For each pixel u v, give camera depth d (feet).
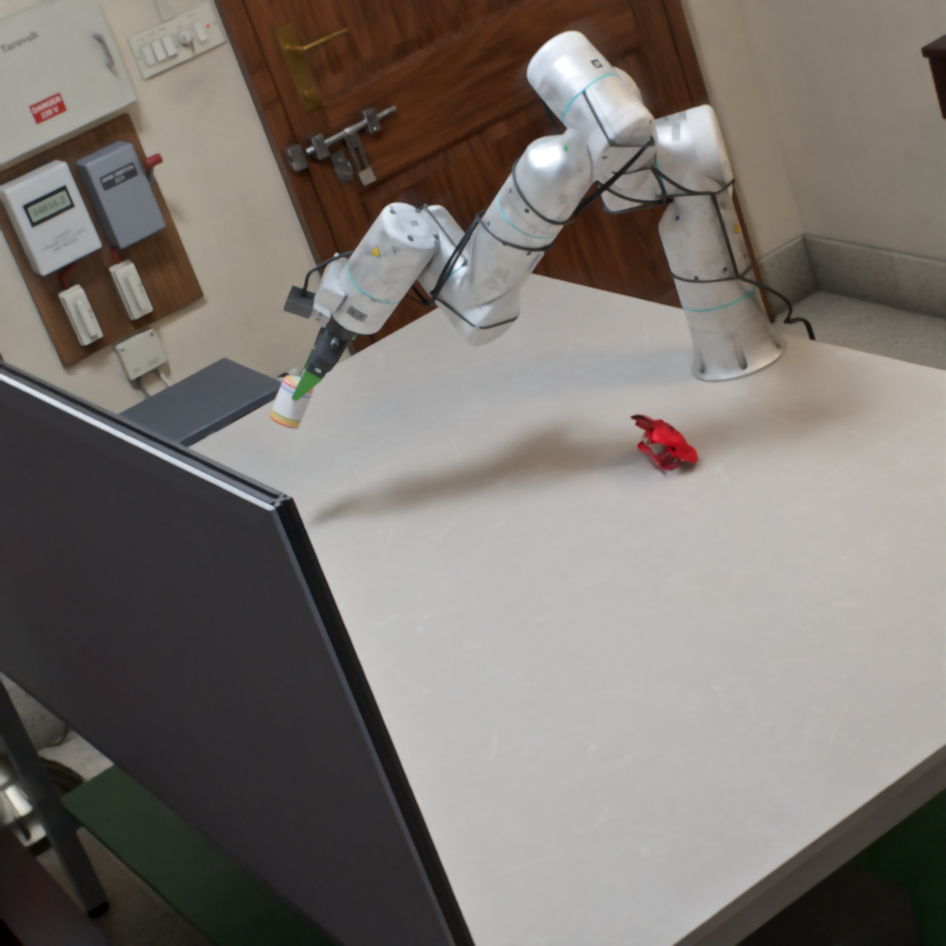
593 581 10.138
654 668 9.294
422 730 9.470
